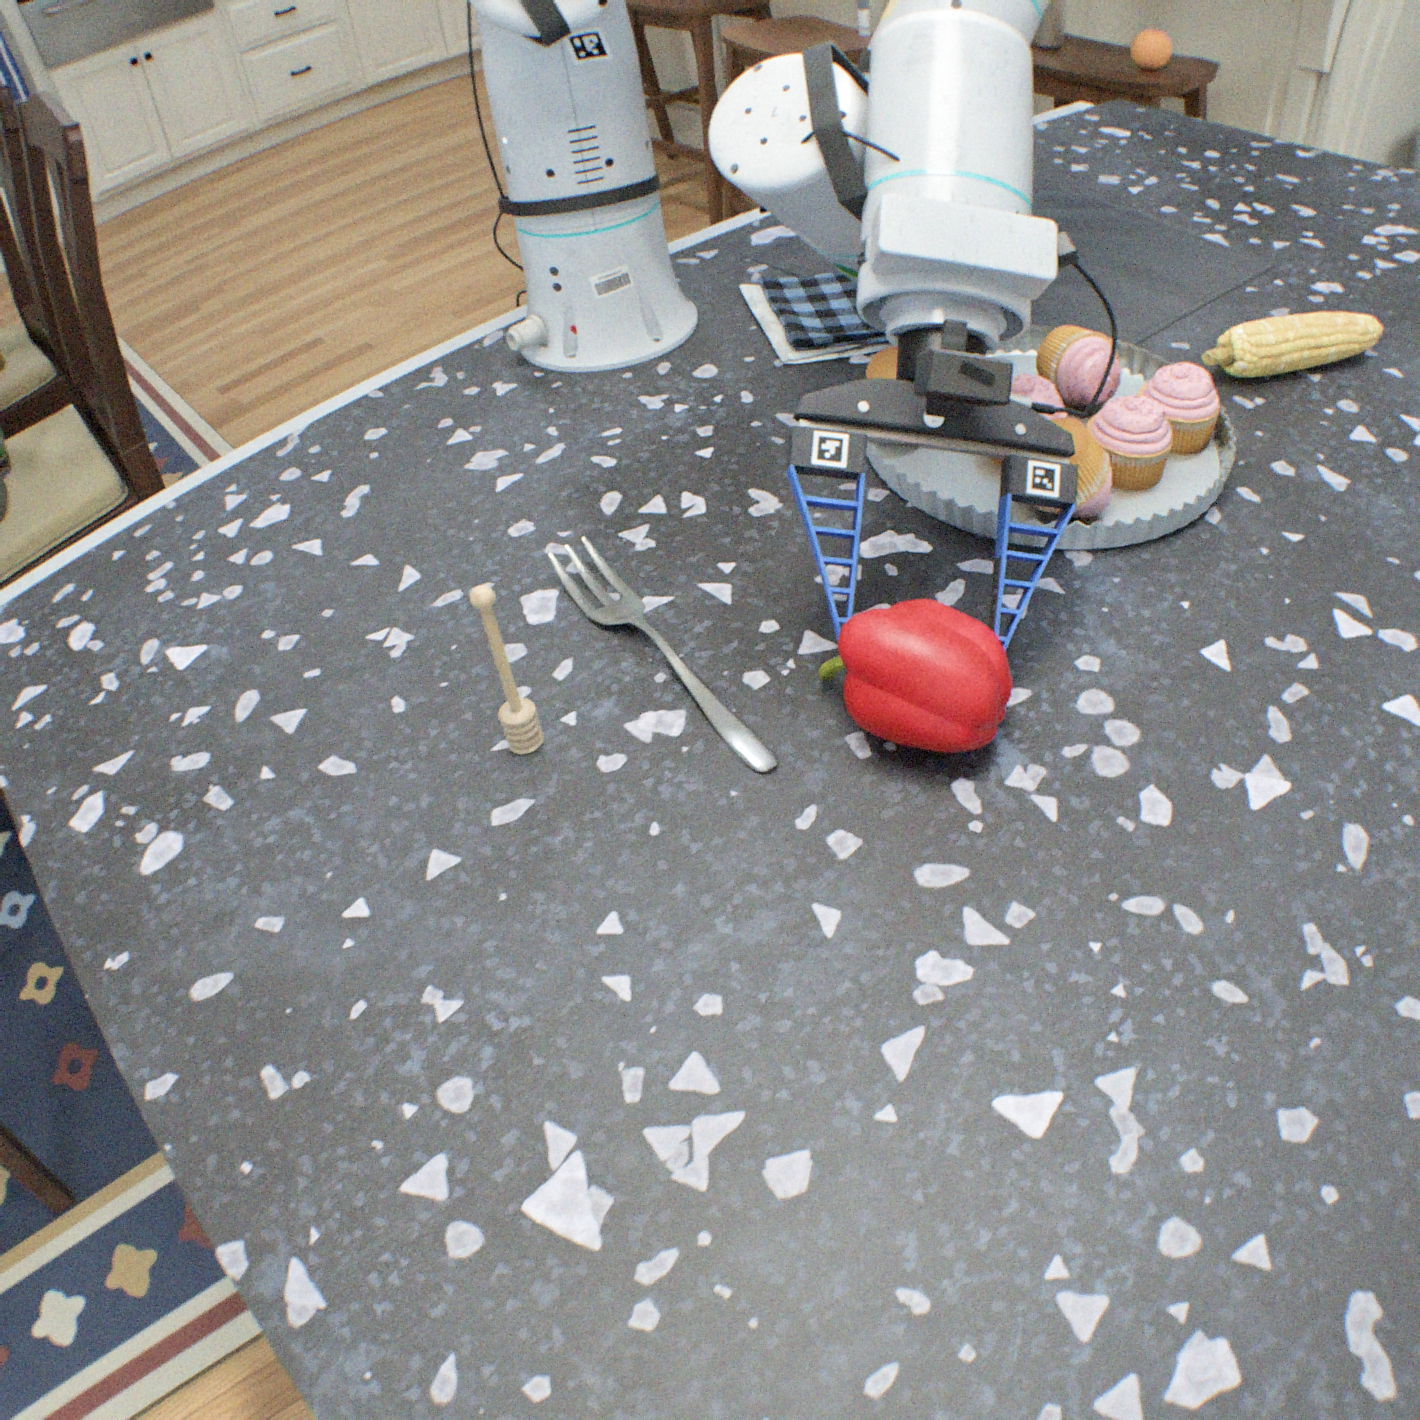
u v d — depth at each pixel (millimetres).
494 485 863
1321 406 820
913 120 579
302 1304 458
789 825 608
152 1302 1182
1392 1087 451
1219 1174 443
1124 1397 387
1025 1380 399
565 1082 523
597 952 570
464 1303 453
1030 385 770
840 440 617
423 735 689
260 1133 520
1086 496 715
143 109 4011
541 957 572
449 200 3486
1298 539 712
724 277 1068
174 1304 1180
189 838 658
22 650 820
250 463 951
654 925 577
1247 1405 375
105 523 1564
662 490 828
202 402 2723
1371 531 710
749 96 638
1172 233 1064
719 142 651
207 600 820
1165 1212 436
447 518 842
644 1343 434
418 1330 446
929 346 603
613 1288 452
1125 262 1019
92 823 678
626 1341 435
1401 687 611
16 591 887
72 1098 1389
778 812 615
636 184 874
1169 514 712
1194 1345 395
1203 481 762
